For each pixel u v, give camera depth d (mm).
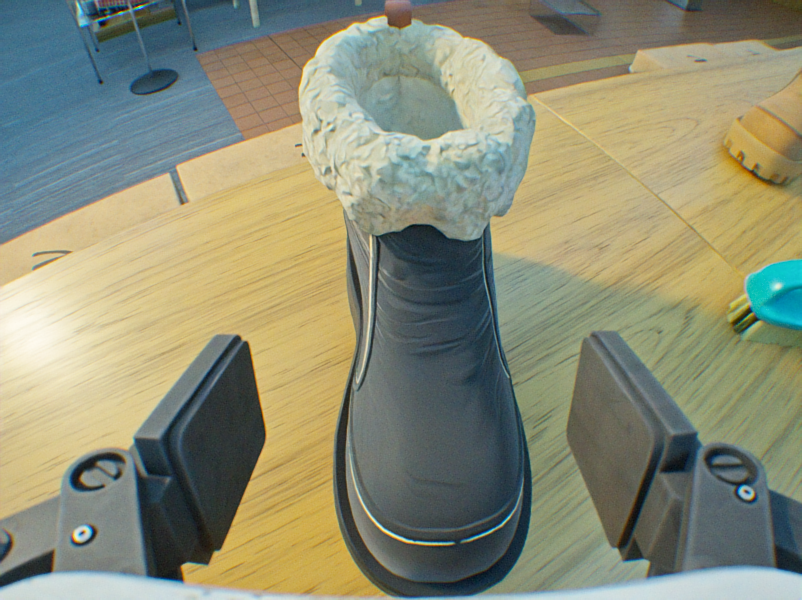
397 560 172
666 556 64
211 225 357
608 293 332
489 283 202
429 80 238
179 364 284
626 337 309
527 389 284
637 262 352
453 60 218
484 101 188
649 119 490
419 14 2585
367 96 239
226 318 307
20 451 240
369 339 204
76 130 1808
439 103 247
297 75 2054
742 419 272
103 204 468
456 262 189
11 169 1651
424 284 190
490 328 202
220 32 2401
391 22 217
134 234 350
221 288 321
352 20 2494
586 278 339
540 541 230
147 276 325
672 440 64
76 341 290
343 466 220
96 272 326
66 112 1911
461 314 194
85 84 2079
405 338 192
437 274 189
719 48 885
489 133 168
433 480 173
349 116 168
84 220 453
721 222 390
